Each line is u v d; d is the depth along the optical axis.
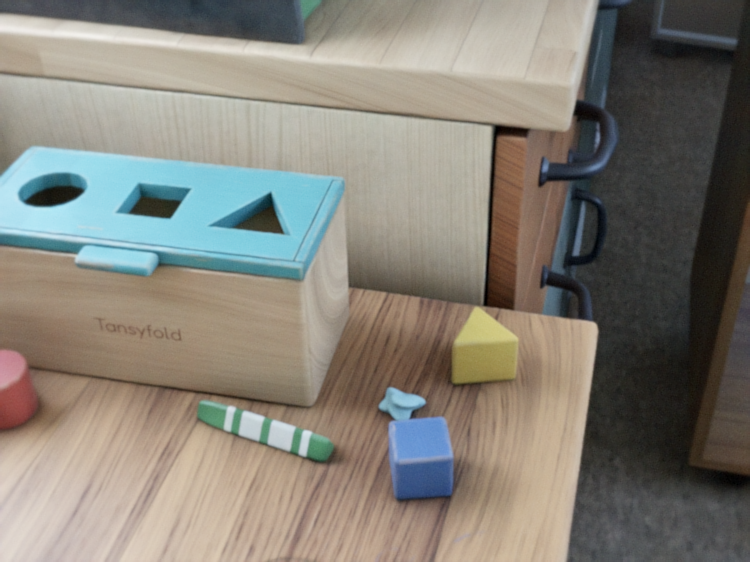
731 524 1.411
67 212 0.535
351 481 0.509
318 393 0.556
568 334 0.595
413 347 0.589
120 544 0.481
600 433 1.553
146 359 0.554
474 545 0.476
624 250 1.930
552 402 0.551
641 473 1.488
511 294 0.639
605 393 1.623
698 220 2.006
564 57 0.567
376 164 0.606
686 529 1.405
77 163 0.575
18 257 0.530
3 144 0.670
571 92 0.549
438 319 0.609
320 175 0.560
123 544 0.481
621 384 1.638
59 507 0.499
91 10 0.612
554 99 0.553
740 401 1.489
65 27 0.614
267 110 0.603
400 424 0.500
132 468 0.519
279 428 0.524
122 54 0.606
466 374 0.558
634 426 1.564
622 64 2.566
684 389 1.626
